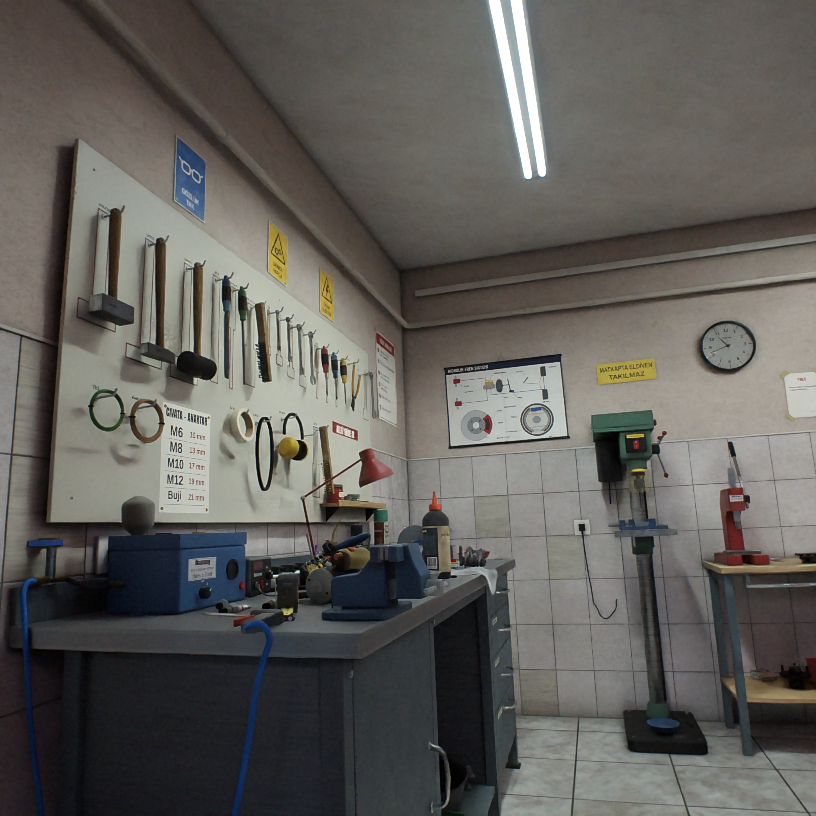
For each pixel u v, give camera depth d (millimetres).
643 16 2034
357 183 2983
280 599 1177
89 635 1080
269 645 946
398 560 1081
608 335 3575
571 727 3116
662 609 3251
